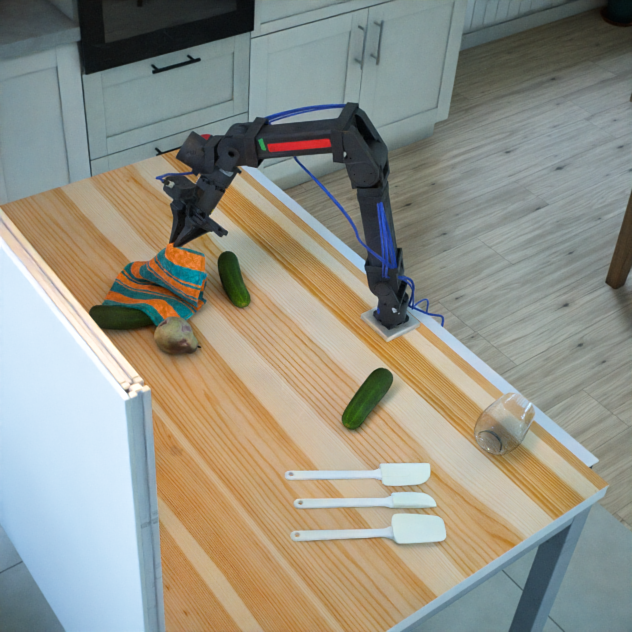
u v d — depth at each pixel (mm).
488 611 2557
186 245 2225
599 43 5073
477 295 3504
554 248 3741
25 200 2310
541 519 1723
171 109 3257
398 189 3964
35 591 2511
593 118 4495
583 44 5052
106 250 2193
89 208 2304
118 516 1016
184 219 1971
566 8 5236
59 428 1084
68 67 2926
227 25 3163
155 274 2016
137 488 946
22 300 1017
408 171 4066
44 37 2801
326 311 2091
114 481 980
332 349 2006
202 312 2062
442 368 1986
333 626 1541
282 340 2015
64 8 2893
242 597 1568
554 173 4130
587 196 4019
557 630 2529
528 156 4216
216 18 3121
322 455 1796
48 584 1480
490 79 4705
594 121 4475
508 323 3403
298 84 3542
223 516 1681
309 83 3572
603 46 5050
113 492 998
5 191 3035
